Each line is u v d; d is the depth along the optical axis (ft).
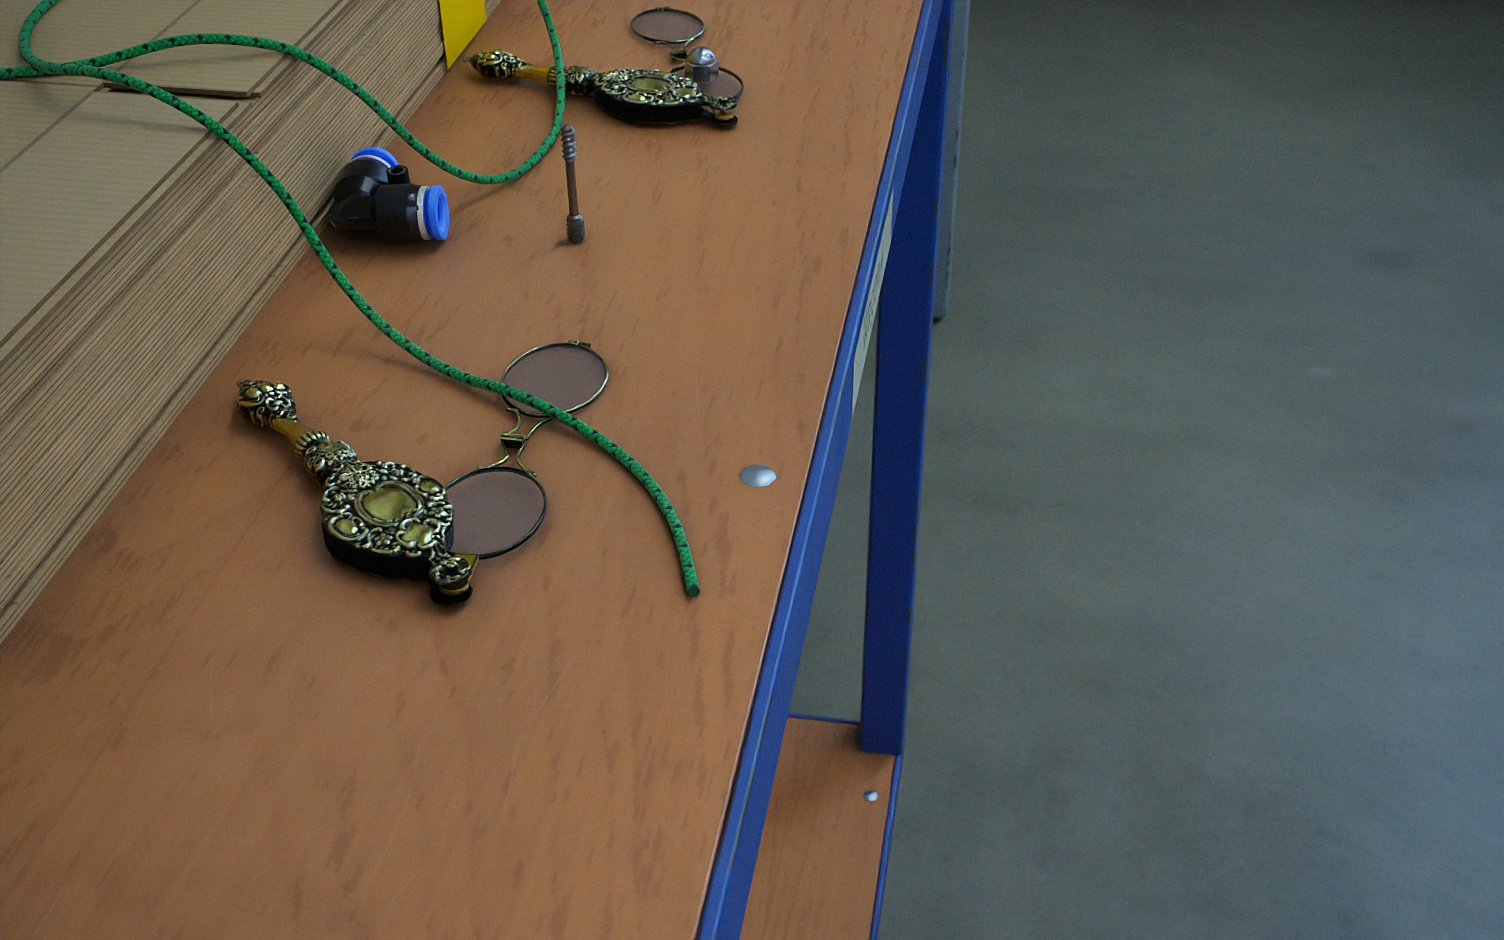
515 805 1.137
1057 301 6.717
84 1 1.760
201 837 1.116
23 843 1.113
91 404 1.358
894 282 3.105
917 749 4.763
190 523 1.384
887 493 3.403
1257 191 7.461
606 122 1.992
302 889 1.081
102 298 1.362
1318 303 6.694
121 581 1.326
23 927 1.058
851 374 1.603
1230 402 6.141
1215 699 4.917
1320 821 4.542
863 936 3.450
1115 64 8.580
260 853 1.105
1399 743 4.772
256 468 1.445
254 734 1.192
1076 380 6.262
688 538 1.365
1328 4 9.212
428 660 1.252
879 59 2.135
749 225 1.787
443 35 2.091
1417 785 4.644
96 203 1.399
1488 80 8.397
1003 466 5.836
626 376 1.556
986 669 5.023
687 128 1.977
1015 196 7.436
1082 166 7.666
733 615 1.290
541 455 1.458
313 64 1.654
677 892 1.077
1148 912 4.302
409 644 1.266
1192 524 5.572
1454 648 5.085
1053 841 4.492
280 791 1.148
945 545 5.491
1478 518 5.589
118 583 1.324
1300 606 5.242
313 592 1.314
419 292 1.680
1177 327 6.556
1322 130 7.952
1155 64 8.577
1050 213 7.308
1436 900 4.328
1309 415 6.072
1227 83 8.386
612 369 1.566
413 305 1.660
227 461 1.453
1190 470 5.811
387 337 1.612
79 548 1.359
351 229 1.728
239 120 1.562
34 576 1.312
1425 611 5.220
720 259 1.729
